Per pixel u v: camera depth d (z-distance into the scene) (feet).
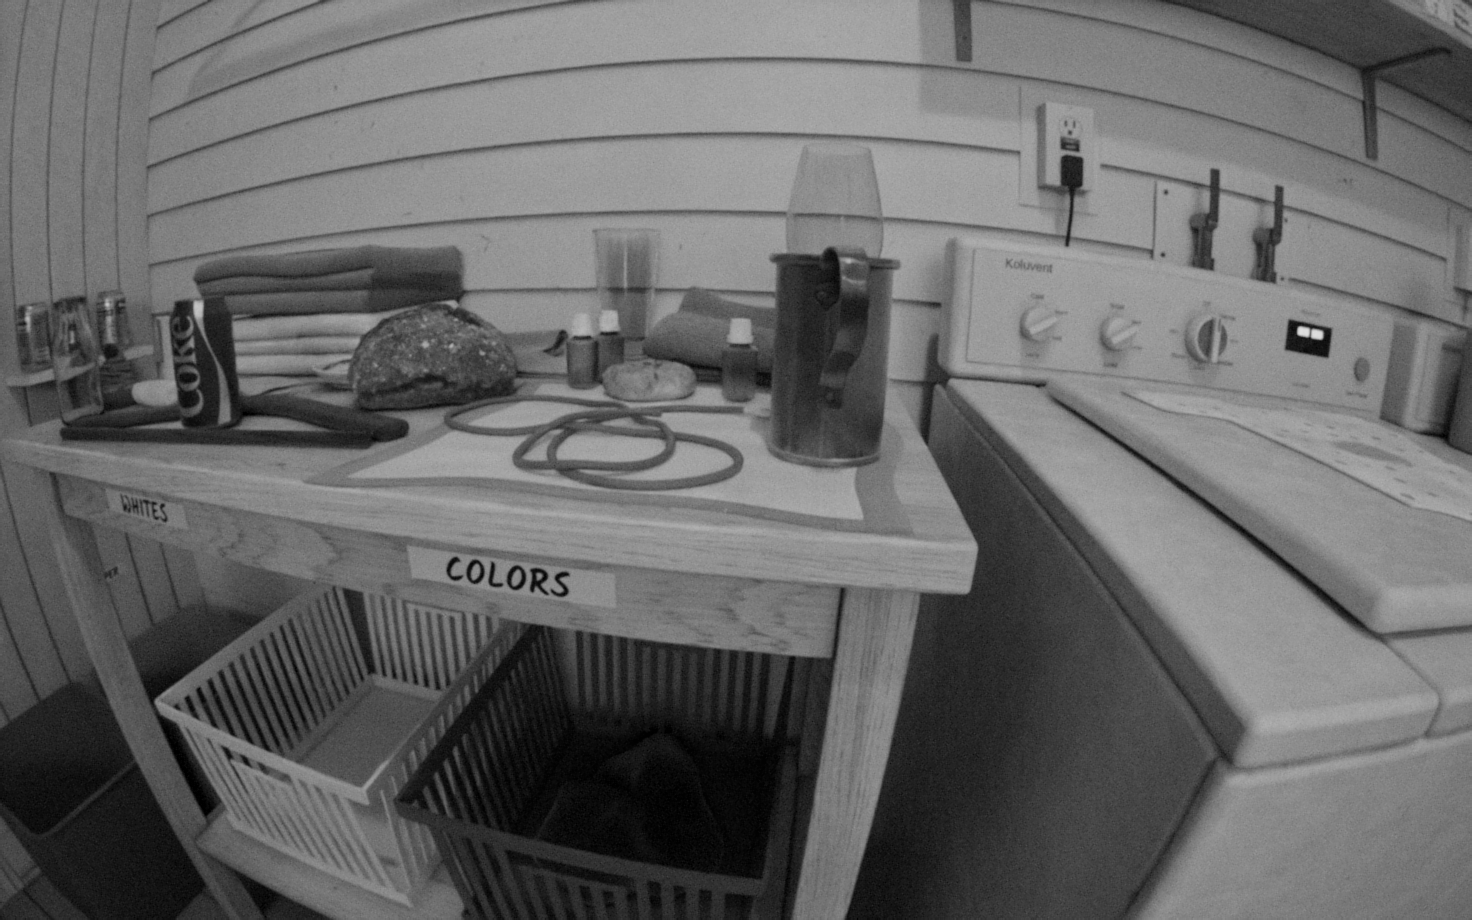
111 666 1.905
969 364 2.270
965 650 1.699
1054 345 2.180
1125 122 2.357
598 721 3.356
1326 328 1.890
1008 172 2.550
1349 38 1.666
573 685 3.730
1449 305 2.079
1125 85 2.292
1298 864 0.496
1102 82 2.314
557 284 3.047
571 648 3.643
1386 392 2.014
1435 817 0.440
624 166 2.846
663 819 2.510
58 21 2.183
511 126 2.864
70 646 2.948
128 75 2.891
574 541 1.143
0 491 2.463
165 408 1.726
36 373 2.443
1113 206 2.483
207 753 2.107
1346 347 1.886
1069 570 1.038
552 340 2.882
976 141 2.524
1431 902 0.476
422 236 3.115
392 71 2.869
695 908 1.747
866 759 1.288
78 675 2.985
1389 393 1.992
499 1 2.677
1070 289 2.111
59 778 2.503
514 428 1.579
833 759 1.302
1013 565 1.368
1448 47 1.237
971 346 2.243
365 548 1.407
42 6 2.020
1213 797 0.503
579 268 3.012
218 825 2.331
